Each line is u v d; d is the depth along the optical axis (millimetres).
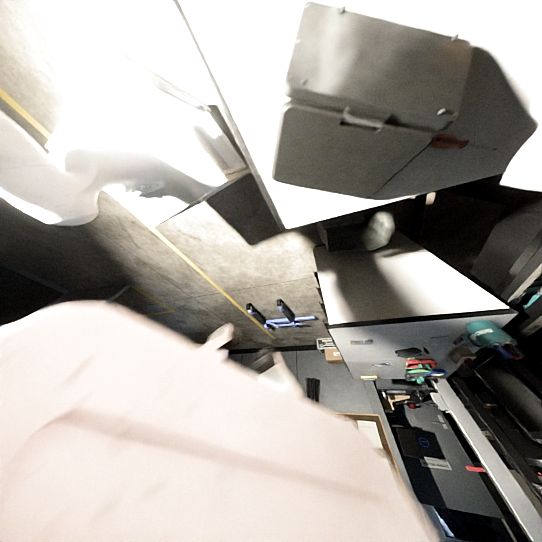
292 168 367
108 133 513
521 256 581
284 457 65
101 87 442
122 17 669
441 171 391
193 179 596
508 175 174
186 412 56
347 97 238
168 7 647
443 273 800
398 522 76
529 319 620
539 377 603
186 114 769
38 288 2221
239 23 263
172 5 256
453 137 331
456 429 3768
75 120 495
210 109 835
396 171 341
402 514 79
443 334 718
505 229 652
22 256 1768
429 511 3141
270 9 252
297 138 300
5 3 661
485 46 265
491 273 767
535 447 885
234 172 705
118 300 2329
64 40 719
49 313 53
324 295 922
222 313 2425
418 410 3127
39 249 1675
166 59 740
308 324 2517
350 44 239
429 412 3055
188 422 54
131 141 522
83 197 363
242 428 64
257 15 257
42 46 735
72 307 59
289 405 91
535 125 326
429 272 830
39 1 654
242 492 50
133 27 685
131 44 716
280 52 281
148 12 657
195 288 2008
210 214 1280
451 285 737
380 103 241
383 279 885
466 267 1515
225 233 1400
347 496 72
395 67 243
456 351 807
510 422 3389
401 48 244
